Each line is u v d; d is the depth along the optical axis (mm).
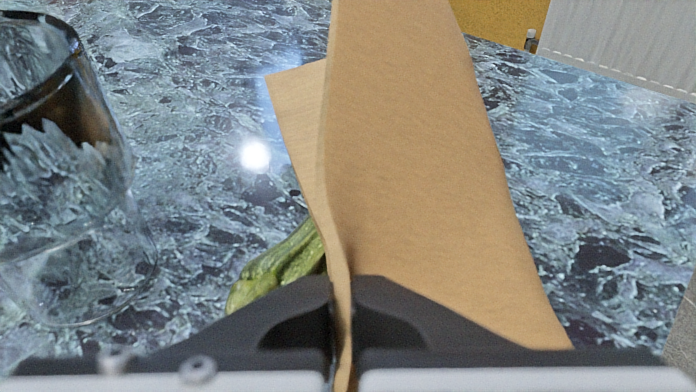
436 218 175
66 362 67
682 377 62
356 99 164
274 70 373
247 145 310
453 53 210
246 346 91
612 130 310
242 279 200
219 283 237
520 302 172
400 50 184
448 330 97
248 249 251
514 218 203
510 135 310
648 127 311
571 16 1333
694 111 322
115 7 458
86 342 217
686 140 301
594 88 344
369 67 171
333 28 166
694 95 1247
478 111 210
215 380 62
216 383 61
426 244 170
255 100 345
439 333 96
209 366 62
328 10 443
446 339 93
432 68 195
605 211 262
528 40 1472
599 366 65
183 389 60
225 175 291
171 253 251
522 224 258
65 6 462
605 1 1254
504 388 60
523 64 369
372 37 176
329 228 139
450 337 94
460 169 190
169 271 243
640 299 224
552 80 352
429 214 174
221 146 310
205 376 61
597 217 260
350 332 126
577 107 329
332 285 131
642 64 1283
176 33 419
